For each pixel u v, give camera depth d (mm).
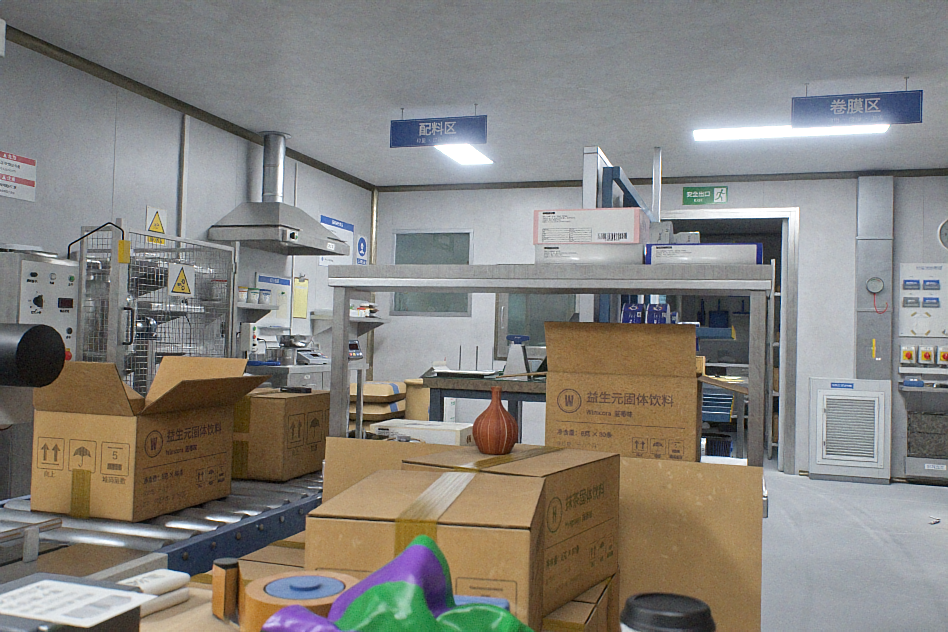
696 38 3796
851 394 6343
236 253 4082
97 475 1703
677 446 1842
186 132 5159
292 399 2238
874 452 6276
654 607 585
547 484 1290
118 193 4644
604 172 3379
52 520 1457
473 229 7511
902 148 5758
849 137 5498
